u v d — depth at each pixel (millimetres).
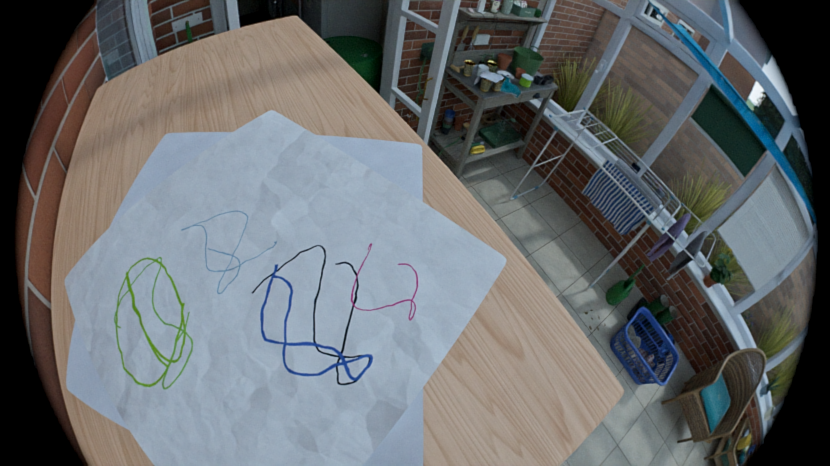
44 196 184
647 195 1759
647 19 1534
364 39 2384
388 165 316
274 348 203
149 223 236
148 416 152
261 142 310
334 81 395
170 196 256
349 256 252
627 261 2488
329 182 292
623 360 2006
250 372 190
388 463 169
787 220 1065
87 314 174
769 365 1298
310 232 259
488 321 240
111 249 213
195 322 200
